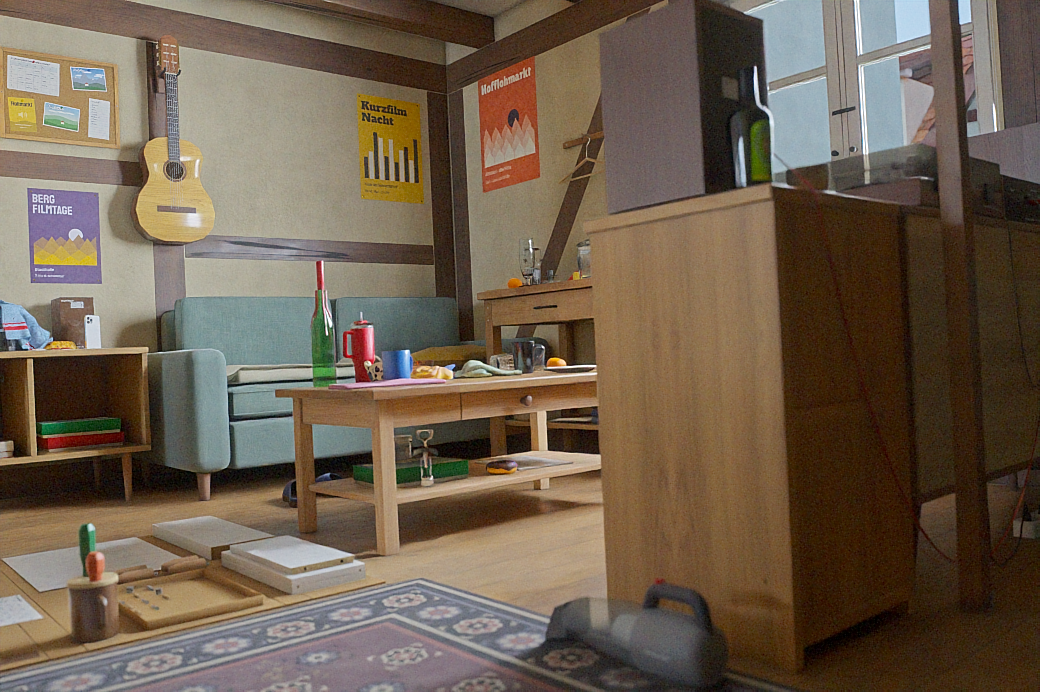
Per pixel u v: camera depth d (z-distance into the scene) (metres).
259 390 3.580
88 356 3.732
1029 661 1.373
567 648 1.536
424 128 5.180
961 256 1.643
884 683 1.322
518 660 1.488
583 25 4.394
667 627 1.331
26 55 3.813
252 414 3.559
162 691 1.412
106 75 4.029
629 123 1.615
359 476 2.670
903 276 1.680
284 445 3.626
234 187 4.418
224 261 4.371
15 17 3.796
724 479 1.481
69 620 1.841
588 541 2.412
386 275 4.975
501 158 4.923
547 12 4.597
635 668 1.424
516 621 1.705
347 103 4.853
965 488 1.649
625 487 1.657
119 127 4.055
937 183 1.861
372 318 4.534
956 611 1.643
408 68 5.121
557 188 4.581
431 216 5.189
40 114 3.843
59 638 1.718
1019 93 2.853
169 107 4.099
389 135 5.020
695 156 1.502
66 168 3.912
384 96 5.010
